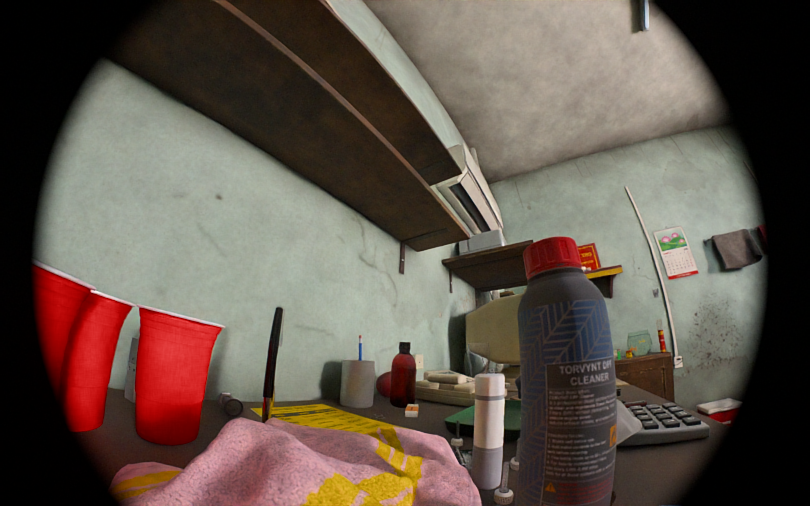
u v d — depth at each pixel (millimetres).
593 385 73
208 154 329
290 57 251
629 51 932
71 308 54
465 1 986
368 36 958
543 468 71
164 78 221
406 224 708
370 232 690
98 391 87
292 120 363
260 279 395
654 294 1372
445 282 1069
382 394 513
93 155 159
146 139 230
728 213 955
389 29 1229
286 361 403
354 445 127
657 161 1534
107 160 179
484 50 1319
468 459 186
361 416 341
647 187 1586
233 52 222
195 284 295
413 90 1307
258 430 88
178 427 125
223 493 55
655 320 1317
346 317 554
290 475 61
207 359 173
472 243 1108
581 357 79
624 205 1727
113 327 112
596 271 1562
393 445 185
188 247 293
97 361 91
